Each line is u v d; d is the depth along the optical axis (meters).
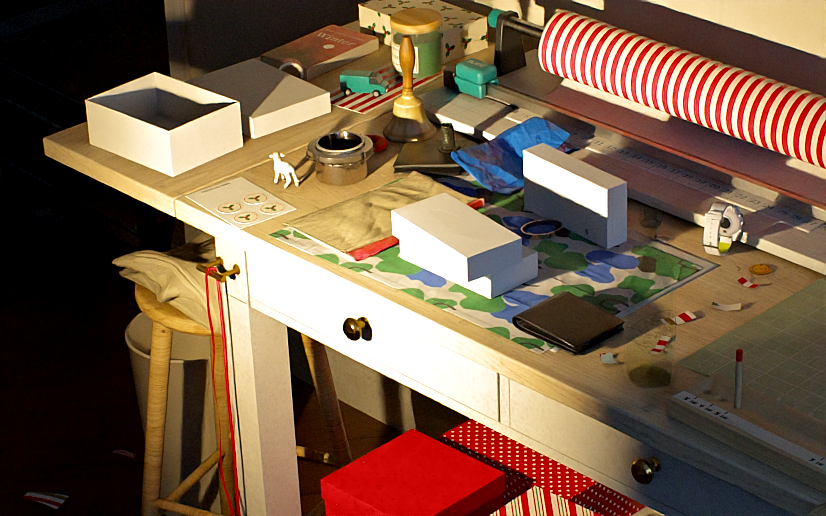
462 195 3.280
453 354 3.024
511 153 3.390
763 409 2.681
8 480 4.350
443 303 3.007
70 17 5.373
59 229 5.283
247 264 3.325
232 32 4.459
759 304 2.968
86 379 4.698
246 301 3.356
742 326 2.911
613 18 3.651
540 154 3.201
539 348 2.887
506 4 3.833
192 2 4.529
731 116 3.263
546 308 2.936
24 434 4.505
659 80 3.355
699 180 3.268
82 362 4.764
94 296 5.034
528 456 3.683
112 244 5.266
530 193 3.235
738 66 3.480
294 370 4.671
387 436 4.447
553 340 2.895
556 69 3.515
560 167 3.160
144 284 3.650
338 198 3.316
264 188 3.358
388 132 3.502
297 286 3.246
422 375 3.092
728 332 2.898
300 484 4.302
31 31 5.302
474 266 2.972
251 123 3.517
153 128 3.401
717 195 3.220
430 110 3.538
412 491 3.502
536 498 3.428
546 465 3.656
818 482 2.556
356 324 3.123
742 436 2.632
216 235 3.283
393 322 3.030
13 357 4.795
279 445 3.494
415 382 3.113
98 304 4.998
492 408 3.000
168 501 3.835
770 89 3.232
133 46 5.178
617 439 2.829
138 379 4.094
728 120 3.269
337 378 4.563
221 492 4.119
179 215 3.340
